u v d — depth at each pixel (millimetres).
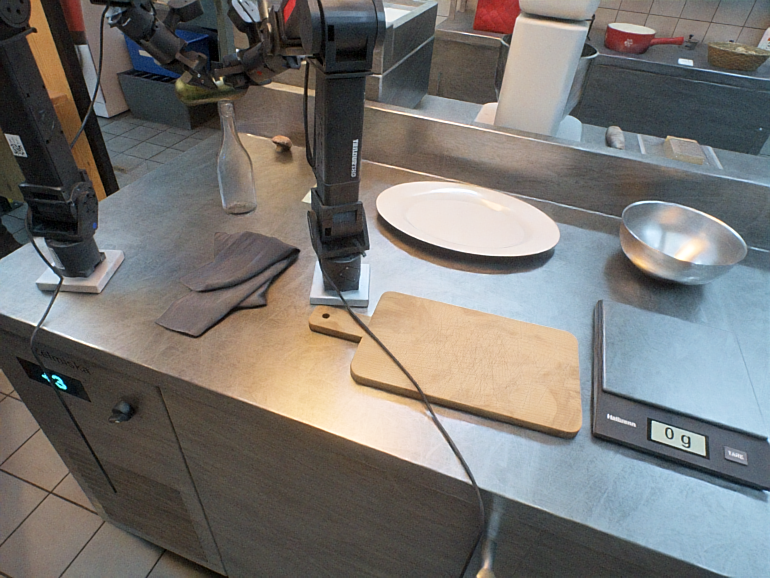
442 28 2338
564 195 1030
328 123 584
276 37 716
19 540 1266
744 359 714
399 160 1114
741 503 536
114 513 1096
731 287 852
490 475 541
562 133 1235
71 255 701
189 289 747
